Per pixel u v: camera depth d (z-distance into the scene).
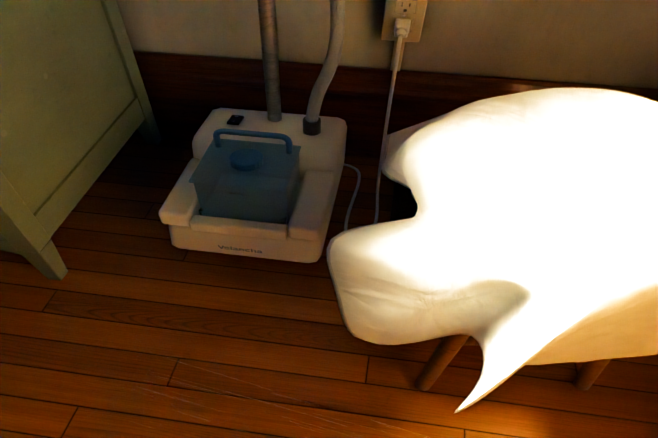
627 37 0.932
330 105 1.144
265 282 0.965
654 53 0.949
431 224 0.522
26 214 0.837
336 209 1.114
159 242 1.040
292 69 1.089
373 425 0.767
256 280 0.969
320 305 0.927
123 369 0.833
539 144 0.558
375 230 0.591
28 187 0.843
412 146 0.554
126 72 1.089
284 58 1.080
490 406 0.790
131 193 1.150
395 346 0.866
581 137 0.572
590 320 0.445
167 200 0.914
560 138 0.572
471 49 0.998
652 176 0.523
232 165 0.860
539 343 0.457
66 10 0.863
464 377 0.825
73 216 1.095
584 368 0.766
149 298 0.937
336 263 0.596
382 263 0.542
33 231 0.861
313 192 0.931
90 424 0.766
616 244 0.434
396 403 0.792
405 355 0.853
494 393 0.805
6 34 0.741
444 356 0.714
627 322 0.553
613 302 0.433
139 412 0.780
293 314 0.913
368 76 1.073
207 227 0.891
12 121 0.782
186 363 0.841
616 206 0.476
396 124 1.161
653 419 0.776
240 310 0.919
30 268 0.988
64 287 0.955
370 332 0.630
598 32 0.932
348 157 1.250
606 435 0.758
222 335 0.880
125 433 0.757
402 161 0.561
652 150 0.548
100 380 0.818
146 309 0.919
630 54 0.958
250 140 0.974
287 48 1.059
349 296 0.616
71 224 1.077
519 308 0.520
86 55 0.940
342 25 0.863
